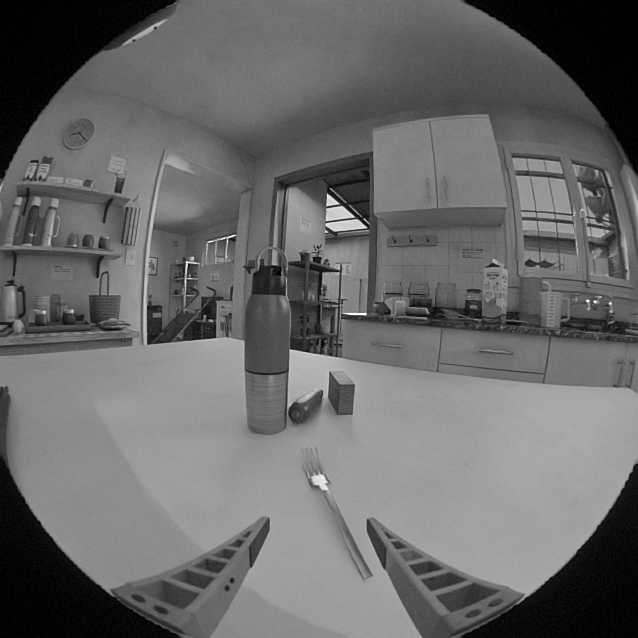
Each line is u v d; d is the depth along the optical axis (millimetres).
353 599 109
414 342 1016
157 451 278
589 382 607
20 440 148
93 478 181
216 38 766
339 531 187
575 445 251
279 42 887
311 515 209
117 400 401
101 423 303
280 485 254
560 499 155
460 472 267
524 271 1166
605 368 562
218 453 304
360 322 1146
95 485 171
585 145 762
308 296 2906
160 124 1380
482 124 979
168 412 401
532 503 172
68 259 1051
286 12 633
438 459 304
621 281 770
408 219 1405
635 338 446
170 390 508
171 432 335
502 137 1142
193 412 419
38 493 93
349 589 120
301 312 3219
